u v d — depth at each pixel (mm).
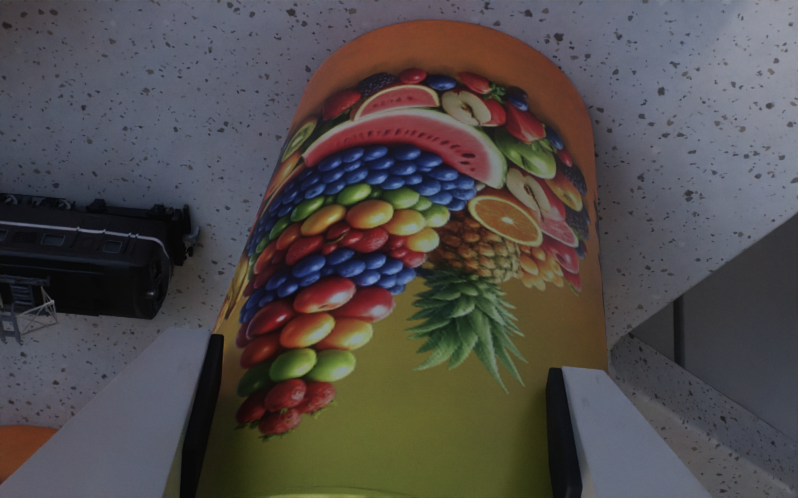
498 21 300
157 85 321
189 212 346
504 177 266
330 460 210
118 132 331
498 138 273
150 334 376
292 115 322
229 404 228
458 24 299
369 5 301
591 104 311
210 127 327
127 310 337
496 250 250
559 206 271
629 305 350
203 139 330
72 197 347
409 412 217
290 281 246
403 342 228
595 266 275
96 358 385
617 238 336
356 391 220
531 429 224
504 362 231
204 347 223
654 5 293
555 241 262
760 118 309
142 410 201
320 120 286
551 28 299
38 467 183
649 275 343
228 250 353
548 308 247
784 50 297
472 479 210
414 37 296
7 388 398
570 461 207
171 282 363
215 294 364
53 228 335
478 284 242
